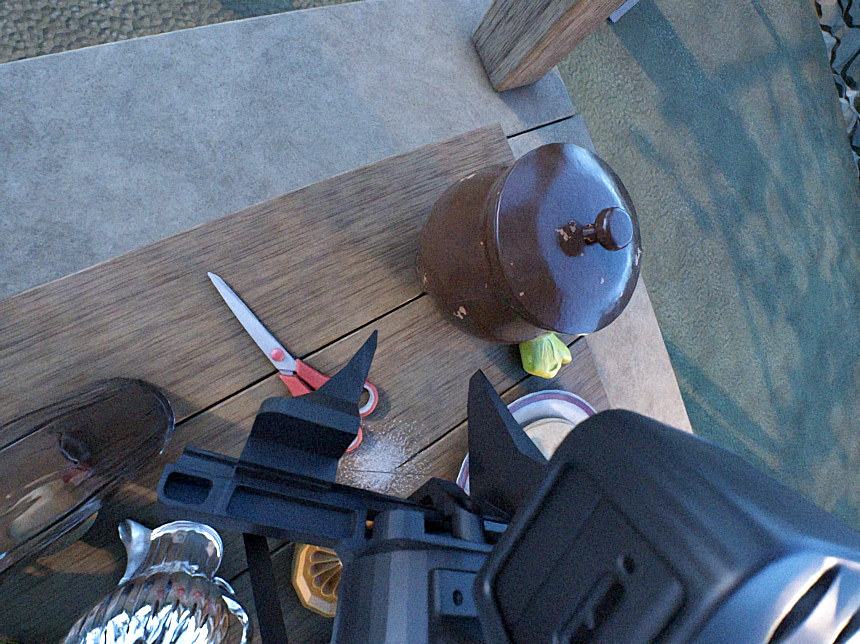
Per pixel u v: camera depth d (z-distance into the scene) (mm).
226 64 433
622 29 1665
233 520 86
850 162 2828
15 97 350
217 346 287
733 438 1949
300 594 285
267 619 88
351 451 328
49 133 362
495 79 572
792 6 2487
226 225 292
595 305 213
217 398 286
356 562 91
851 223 2785
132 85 393
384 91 517
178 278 277
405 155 358
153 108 401
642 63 1715
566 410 411
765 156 2199
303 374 303
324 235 324
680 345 1758
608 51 1616
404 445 349
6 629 227
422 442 356
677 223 1777
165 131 406
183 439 275
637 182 1659
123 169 389
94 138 378
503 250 194
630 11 1696
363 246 338
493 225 196
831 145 2669
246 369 296
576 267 204
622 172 1619
